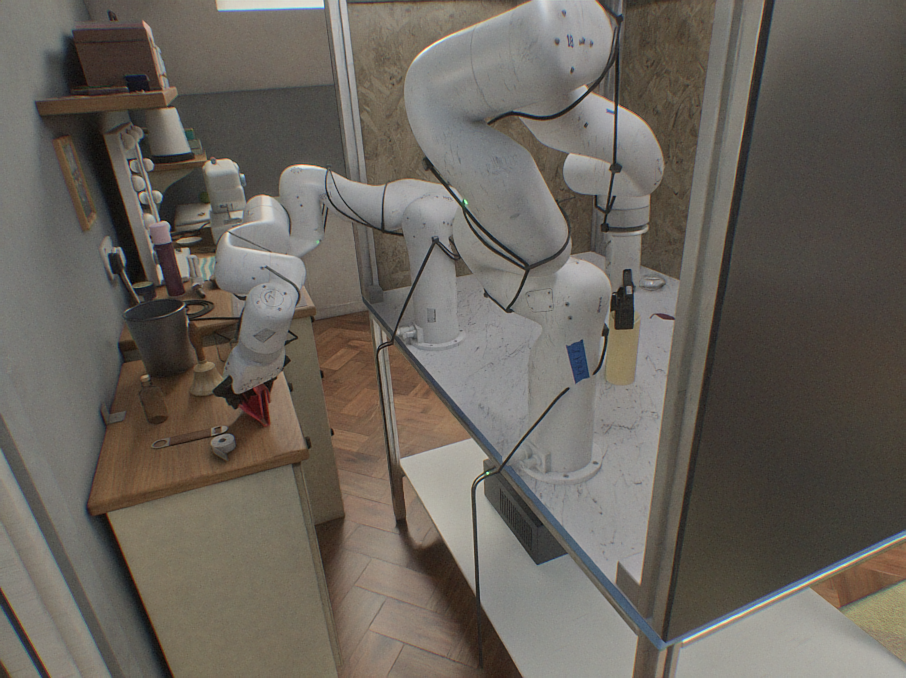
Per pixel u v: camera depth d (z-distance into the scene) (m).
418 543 1.827
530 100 0.557
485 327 1.345
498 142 0.593
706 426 0.484
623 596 0.658
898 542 0.765
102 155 1.847
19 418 0.757
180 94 2.812
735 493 0.541
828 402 0.540
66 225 1.245
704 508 0.531
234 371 1.009
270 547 1.141
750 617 1.262
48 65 1.412
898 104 0.421
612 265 0.956
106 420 1.186
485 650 1.482
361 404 2.607
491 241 0.677
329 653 1.317
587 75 0.581
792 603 1.288
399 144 1.462
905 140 0.439
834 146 0.413
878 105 0.413
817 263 0.456
